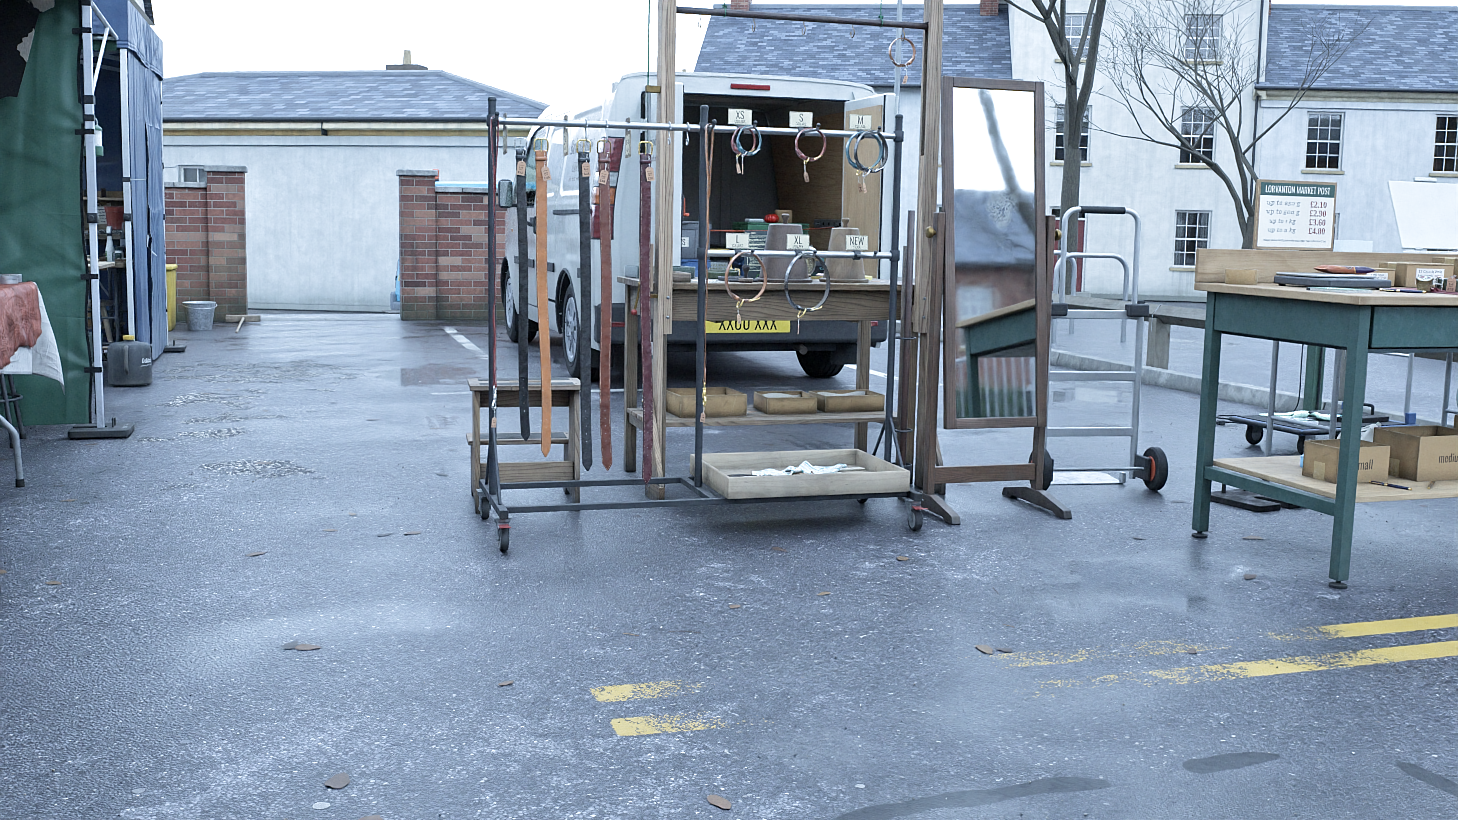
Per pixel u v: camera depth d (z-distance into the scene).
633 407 5.516
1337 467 4.098
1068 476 5.585
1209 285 4.386
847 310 5.231
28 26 5.824
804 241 4.577
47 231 6.032
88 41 5.946
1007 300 4.825
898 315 5.294
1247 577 4.003
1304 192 4.527
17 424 6.097
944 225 4.728
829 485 4.474
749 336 8.074
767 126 9.992
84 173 9.759
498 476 4.273
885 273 7.613
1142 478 5.344
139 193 8.464
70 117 5.994
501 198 10.470
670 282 4.914
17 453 4.955
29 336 4.843
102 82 9.705
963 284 4.775
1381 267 4.563
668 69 4.808
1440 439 4.169
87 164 6.013
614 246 7.803
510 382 4.753
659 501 4.348
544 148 9.633
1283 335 4.102
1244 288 4.219
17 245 6.007
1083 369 9.853
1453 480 4.197
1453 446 4.188
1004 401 4.834
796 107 9.372
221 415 6.868
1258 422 6.388
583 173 4.332
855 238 4.628
